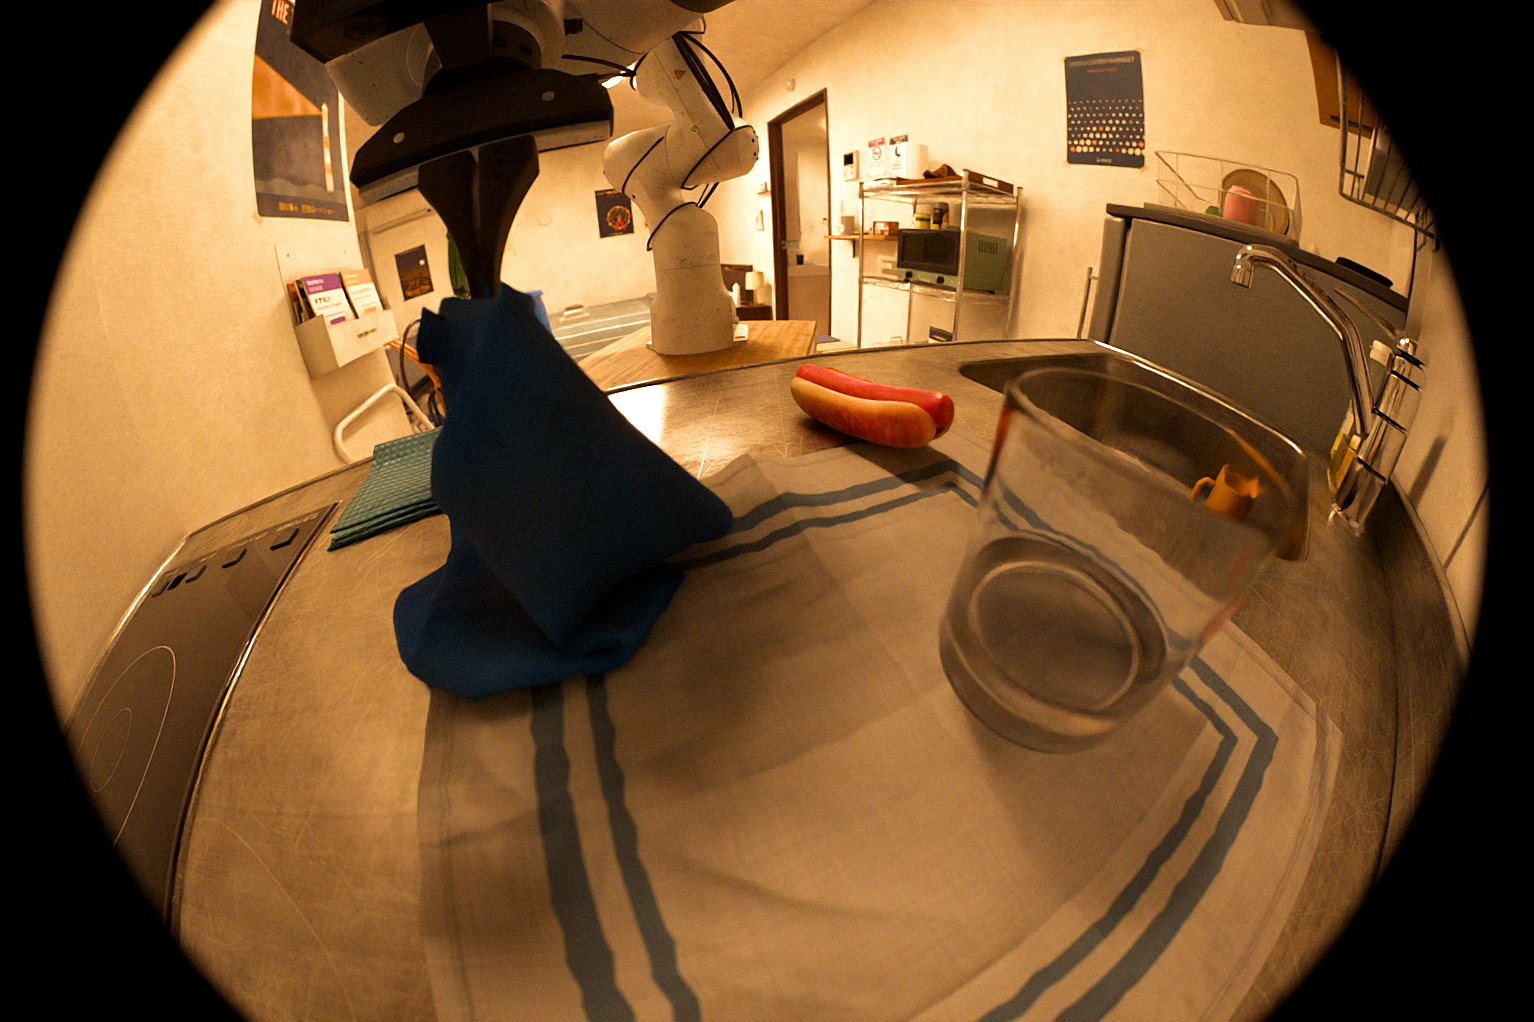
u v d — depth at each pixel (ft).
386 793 0.267
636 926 0.210
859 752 0.341
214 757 0.192
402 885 0.191
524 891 0.220
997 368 1.474
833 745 0.350
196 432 0.765
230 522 0.740
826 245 16.300
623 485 0.440
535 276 12.888
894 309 6.421
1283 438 0.926
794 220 9.682
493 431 0.385
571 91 0.388
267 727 0.274
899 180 4.047
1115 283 1.757
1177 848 0.171
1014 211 3.674
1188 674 0.320
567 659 0.408
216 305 0.804
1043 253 3.570
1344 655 0.204
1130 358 1.707
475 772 0.310
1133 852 0.190
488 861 0.236
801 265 10.457
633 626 0.451
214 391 0.874
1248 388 1.151
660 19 0.496
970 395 1.100
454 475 0.395
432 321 0.372
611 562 0.425
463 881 0.213
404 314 11.348
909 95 4.137
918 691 0.387
